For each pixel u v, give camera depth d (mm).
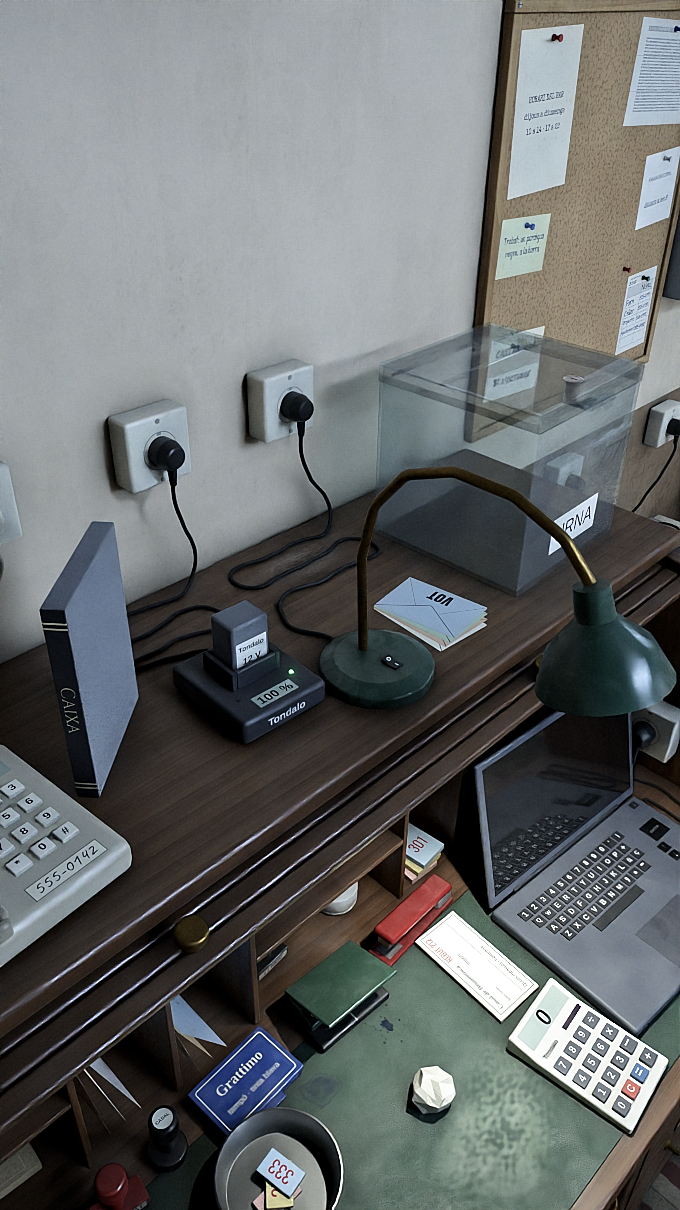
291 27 989
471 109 1237
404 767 967
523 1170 979
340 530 1299
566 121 1370
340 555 1243
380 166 1161
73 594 769
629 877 1278
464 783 1300
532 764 1217
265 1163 966
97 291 951
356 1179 969
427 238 1278
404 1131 1010
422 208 1246
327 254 1157
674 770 1445
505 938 1216
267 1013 1123
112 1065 1067
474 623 1107
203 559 1218
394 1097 1041
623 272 1669
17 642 1057
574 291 1577
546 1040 1081
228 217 1029
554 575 1208
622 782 1380
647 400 1989
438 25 1136
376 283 1241
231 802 867
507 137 1282
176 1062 1012
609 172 1507
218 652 959
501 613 1133
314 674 978
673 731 1372
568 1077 1047
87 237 919
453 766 976
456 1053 1084
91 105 868
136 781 888
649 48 1445
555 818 1281
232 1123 999
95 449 1027
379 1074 1062
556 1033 1089
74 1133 952
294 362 1170
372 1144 998
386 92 1119
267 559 1232
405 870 1295
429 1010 1129
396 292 1277
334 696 997
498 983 1151
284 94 1016
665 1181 1680
